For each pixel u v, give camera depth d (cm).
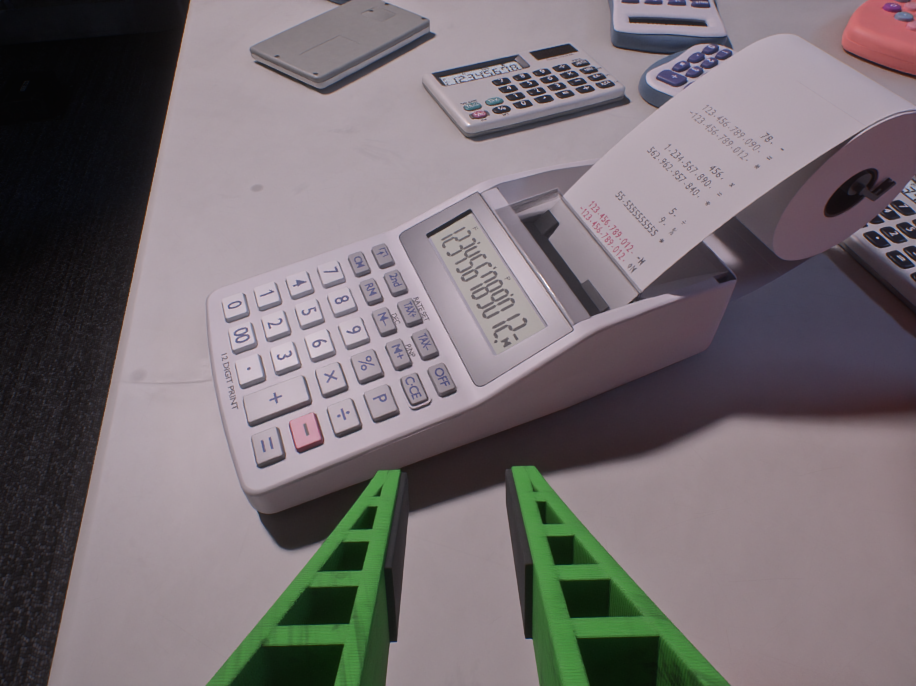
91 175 152.4
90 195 147.3
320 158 31.3
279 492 17.9
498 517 19.0
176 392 22.1
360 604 6.6
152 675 16.3
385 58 38.1
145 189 148.6
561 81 34.5
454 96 33.5
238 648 6.0
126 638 16.9
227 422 19.2
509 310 20.3
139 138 162.8
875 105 18.0
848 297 24.8
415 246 23.0
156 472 20.1
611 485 19.6
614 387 21.4
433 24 41.0
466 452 20.4
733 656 16.5
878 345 23.2
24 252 134.5
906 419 21.1
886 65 36.4
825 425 21.0
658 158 20.6
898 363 22.7
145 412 21.6
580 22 41.1
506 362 19.1
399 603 8.1
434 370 19.5
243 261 26.4
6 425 106.2
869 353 23.0
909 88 35.2
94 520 19.0
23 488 98.6
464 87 34.1
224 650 16.6
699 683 5.4
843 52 38.1
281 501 18.3
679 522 18.8
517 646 16.6
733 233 24.2
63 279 129.0
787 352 23.0
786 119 18.8
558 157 31.2
